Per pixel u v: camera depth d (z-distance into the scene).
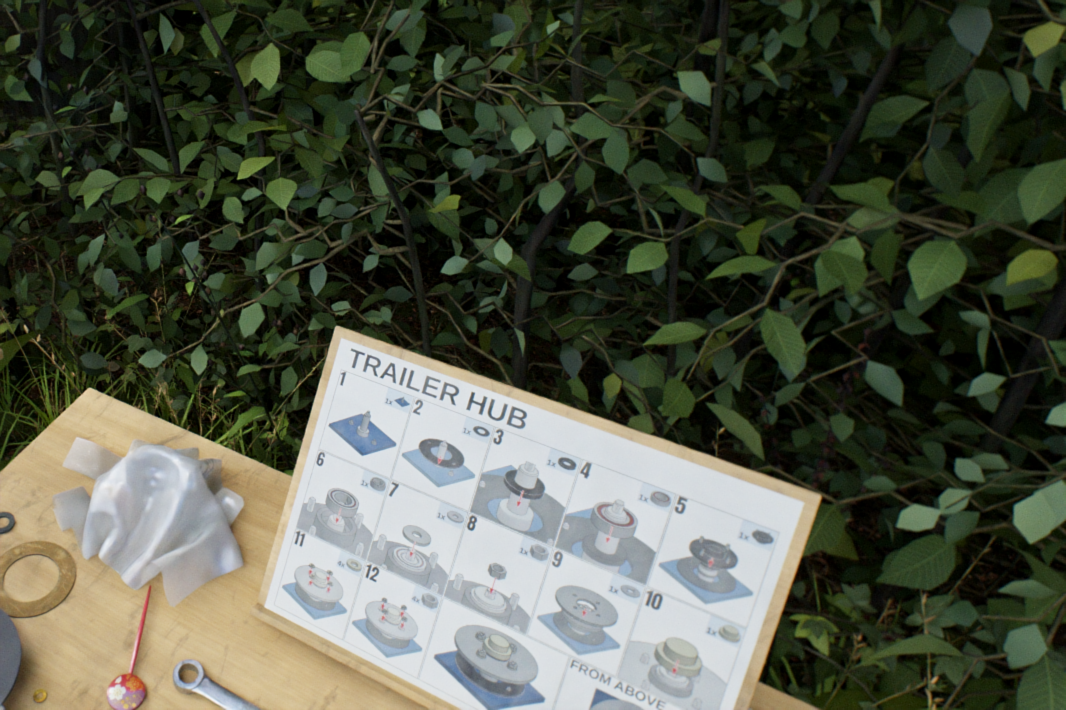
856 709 1.449
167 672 0.939
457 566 0.886
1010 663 1.038
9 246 2.033
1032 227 2.193
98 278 1.541
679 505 0.802
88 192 1.557
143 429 1.223
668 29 1.878
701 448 1.796
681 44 1.575
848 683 1.486
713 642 0.787
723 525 0.786
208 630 0.977
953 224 1.133
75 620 0.990
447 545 0.891
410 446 0.910
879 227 1.192
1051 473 1.112
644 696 0.810
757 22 2.079
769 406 1.488
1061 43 1.101
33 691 0.925
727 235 1.329
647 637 0.810
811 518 0.758
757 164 1.644
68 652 0.959
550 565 0.848
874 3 0.956
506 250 1.288
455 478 0.890
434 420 0.901
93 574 1.038
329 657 0.949
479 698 0.873
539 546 0.853
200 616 0.991
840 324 2.002
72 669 0.944
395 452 0.917
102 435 1.215
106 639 0.971
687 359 1.551
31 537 1.082
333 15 1.948
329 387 0.951
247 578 1.029
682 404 1.013
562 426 0.847
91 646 0.965
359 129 1.431
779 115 2.402
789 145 1.835
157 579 1.030
